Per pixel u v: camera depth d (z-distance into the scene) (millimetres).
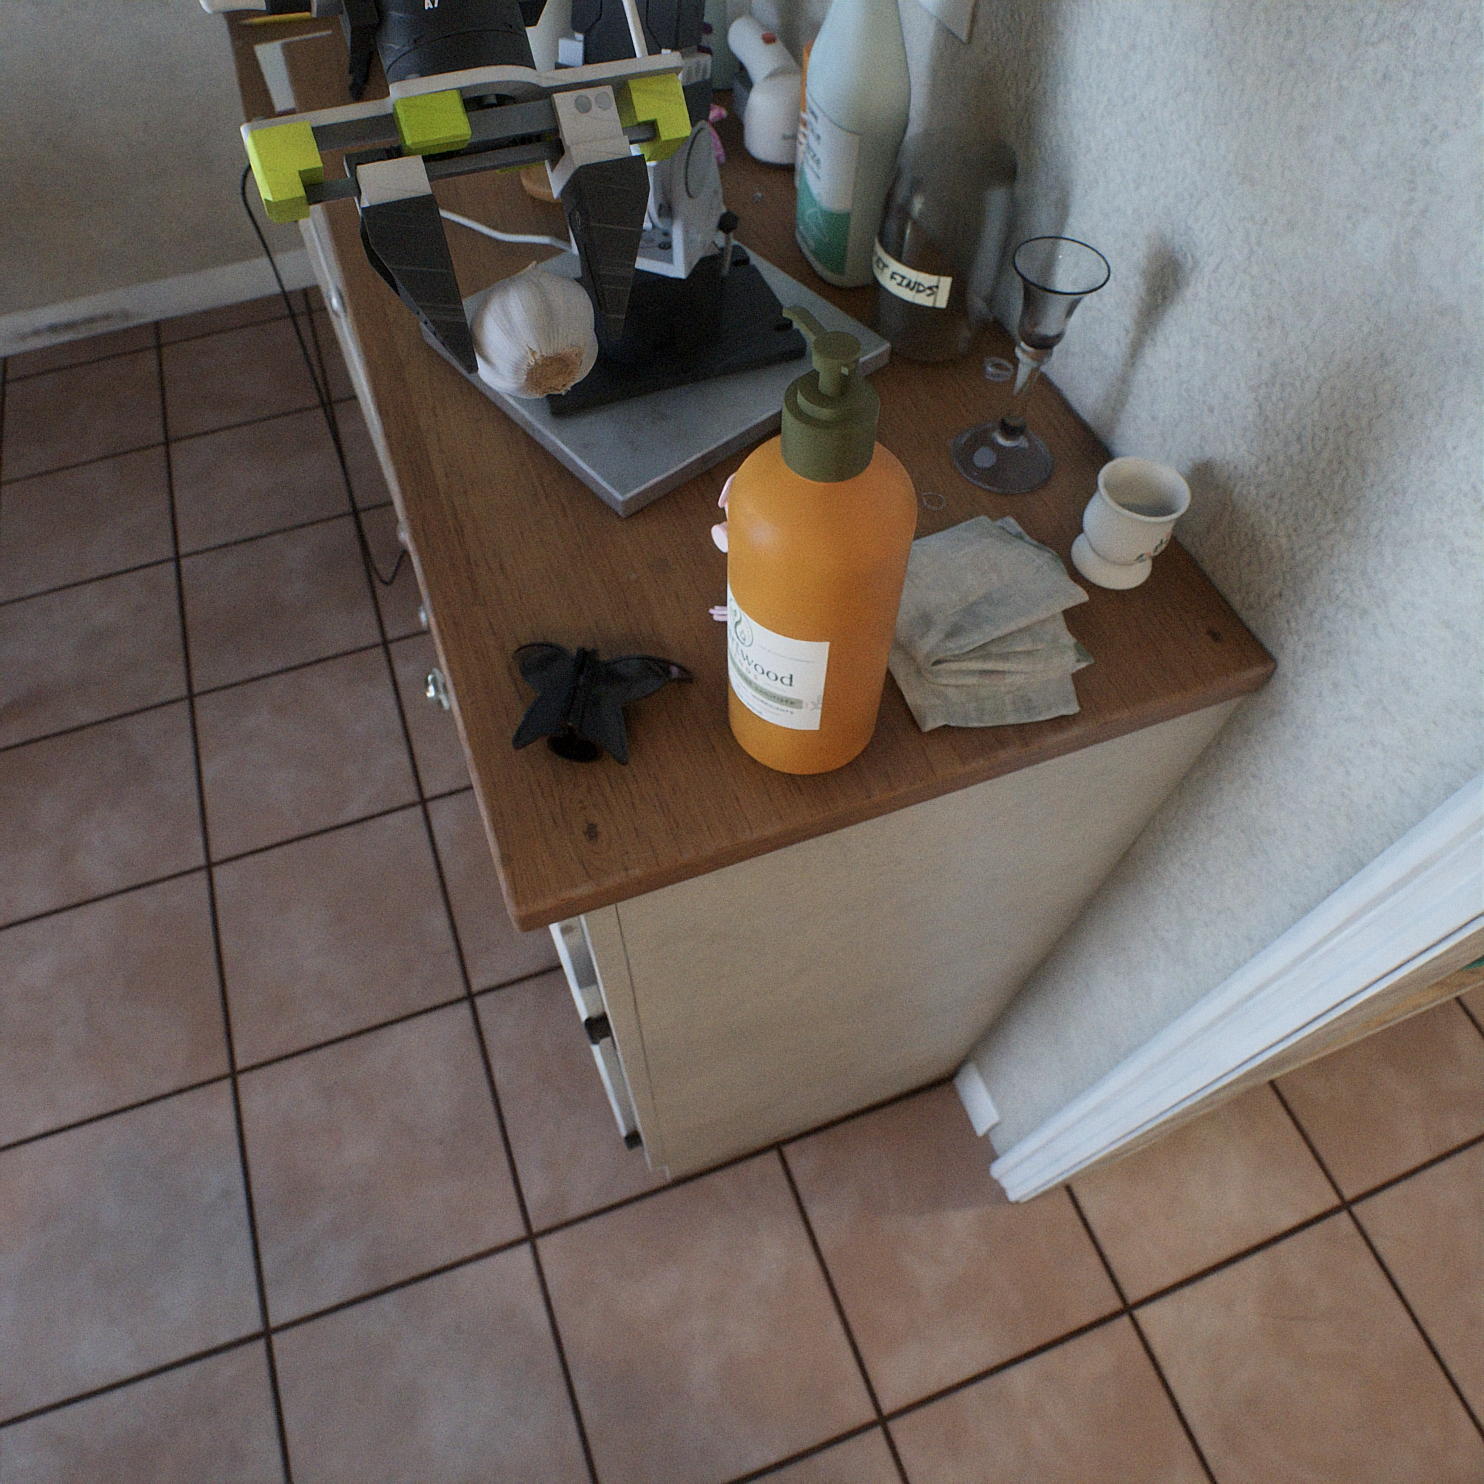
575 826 522
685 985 686
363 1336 1174
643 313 650
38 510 1879
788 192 835
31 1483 1087
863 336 706
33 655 1699
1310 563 538
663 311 654
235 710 1641
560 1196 1259
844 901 660
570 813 526
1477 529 440
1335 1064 1346
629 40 534
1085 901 873
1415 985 654
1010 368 715
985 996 1038
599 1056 842
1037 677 563
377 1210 1247
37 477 1926
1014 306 727
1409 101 410
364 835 1523
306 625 1734
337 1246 1225
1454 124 395
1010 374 706
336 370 2090
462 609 597
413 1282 1207
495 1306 1192
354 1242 1228
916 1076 1275
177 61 1821
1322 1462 1106
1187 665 579
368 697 1655
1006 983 1024
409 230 354
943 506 642
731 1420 1132
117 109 1847
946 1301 1198
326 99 920
